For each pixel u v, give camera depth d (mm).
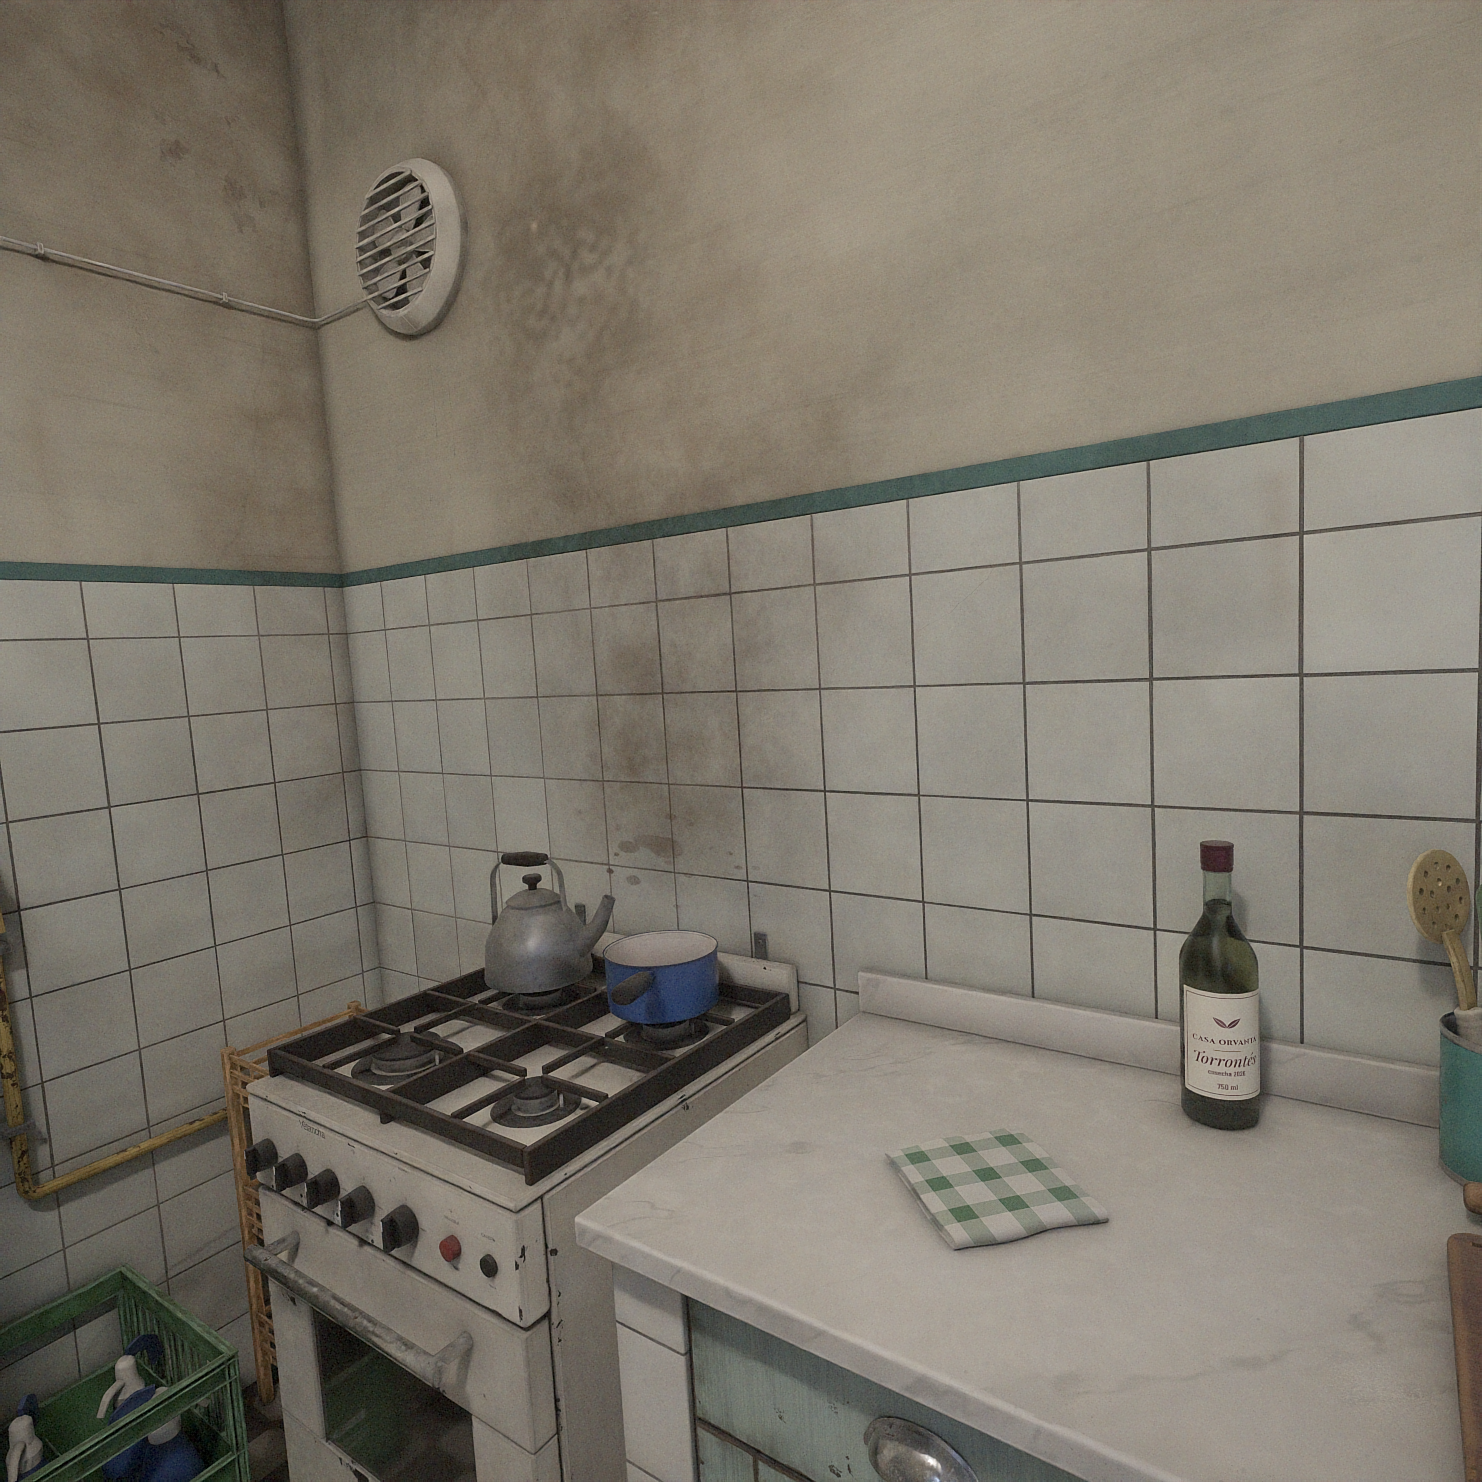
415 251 1748
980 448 1191
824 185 1276
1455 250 902
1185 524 1057
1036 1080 1123
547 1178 1018
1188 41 1011
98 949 1671
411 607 1903
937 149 1181
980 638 1211
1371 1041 1009
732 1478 880
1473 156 888
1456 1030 923
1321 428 974
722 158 1365
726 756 1475
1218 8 992
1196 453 1043
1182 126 1023
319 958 2005
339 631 2034
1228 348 1020
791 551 1363
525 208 1604
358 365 1926
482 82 1629
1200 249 1025
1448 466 917
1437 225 908
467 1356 1056
